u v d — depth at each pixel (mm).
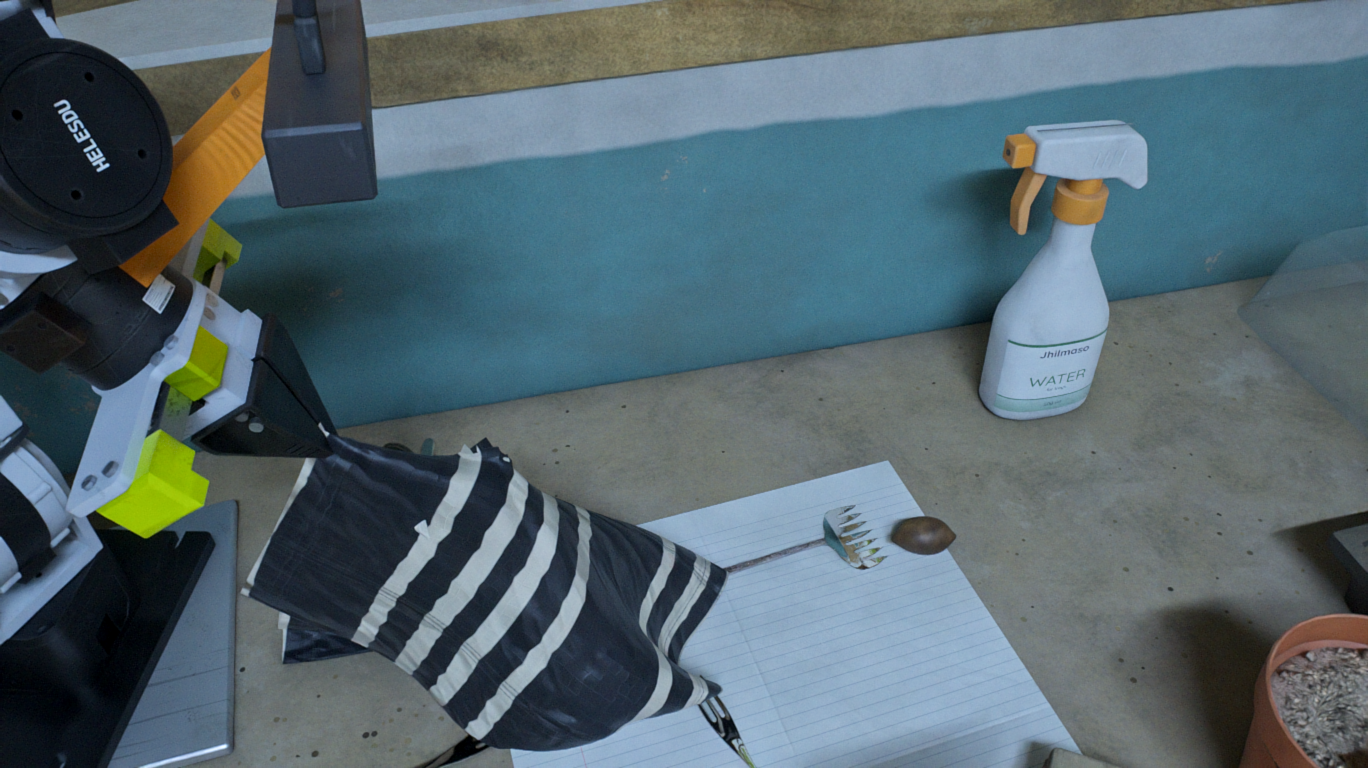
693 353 801
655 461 729
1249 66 736
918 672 587
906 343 821
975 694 574
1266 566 634
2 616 536
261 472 735
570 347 772
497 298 730
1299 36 728
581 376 792
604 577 523
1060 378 719
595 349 778
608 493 707
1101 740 549
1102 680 578
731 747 553
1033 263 687
